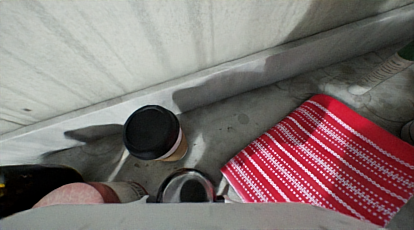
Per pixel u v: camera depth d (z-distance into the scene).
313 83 0.253
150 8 0.119
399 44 0.268
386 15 0.198
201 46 0.167
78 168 0.238
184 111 0.260
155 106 0.150
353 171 0.173
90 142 0.259
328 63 0.259
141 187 0.206
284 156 0.192
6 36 0.108
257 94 0.259
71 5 0.103
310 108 0.213
